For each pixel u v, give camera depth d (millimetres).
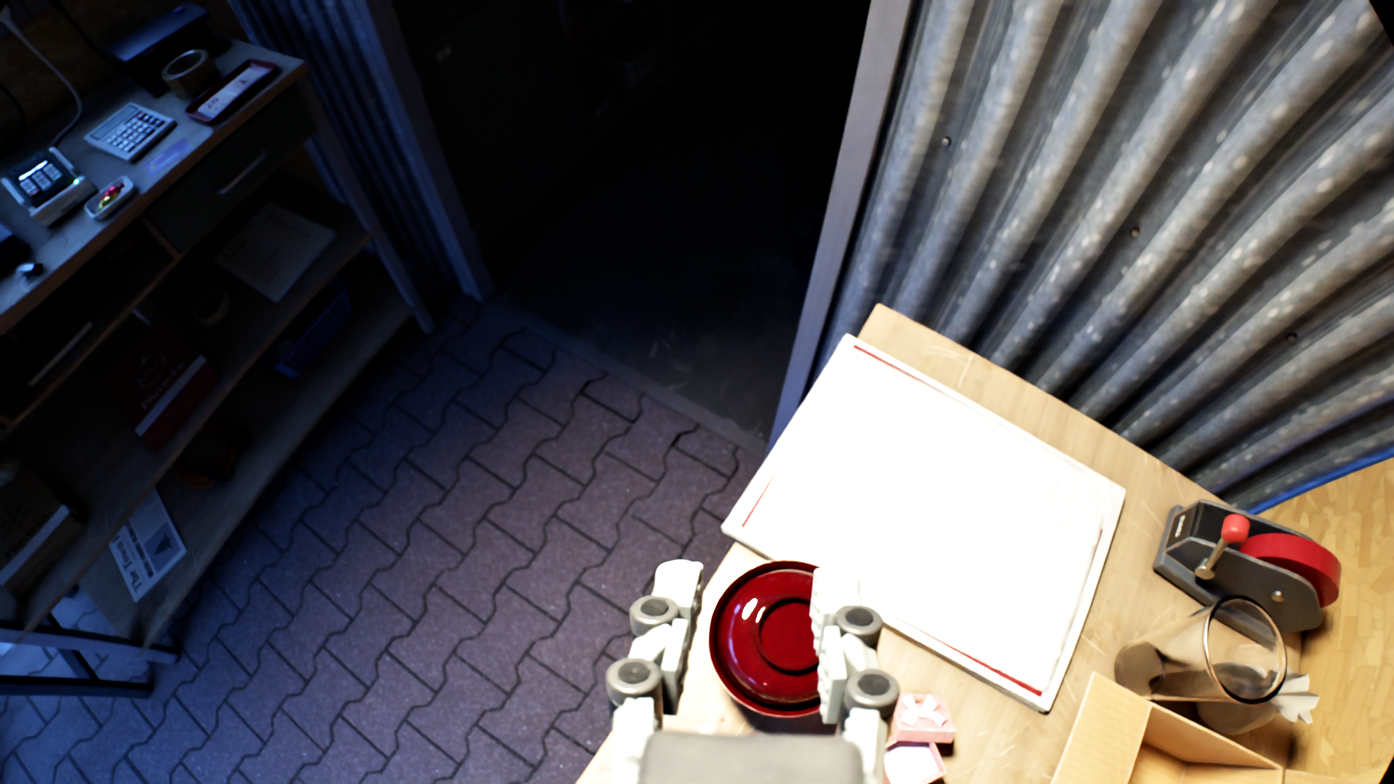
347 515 1483
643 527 1485
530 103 1605
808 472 592
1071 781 365
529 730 1262
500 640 1354
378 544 1450
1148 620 528
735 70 2310
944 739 454
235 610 1347
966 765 476
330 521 1473
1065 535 559
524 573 1428
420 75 1229
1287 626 479
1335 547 524
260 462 1393
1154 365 672
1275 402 587
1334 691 448
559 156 1851
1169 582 545
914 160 672
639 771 78
